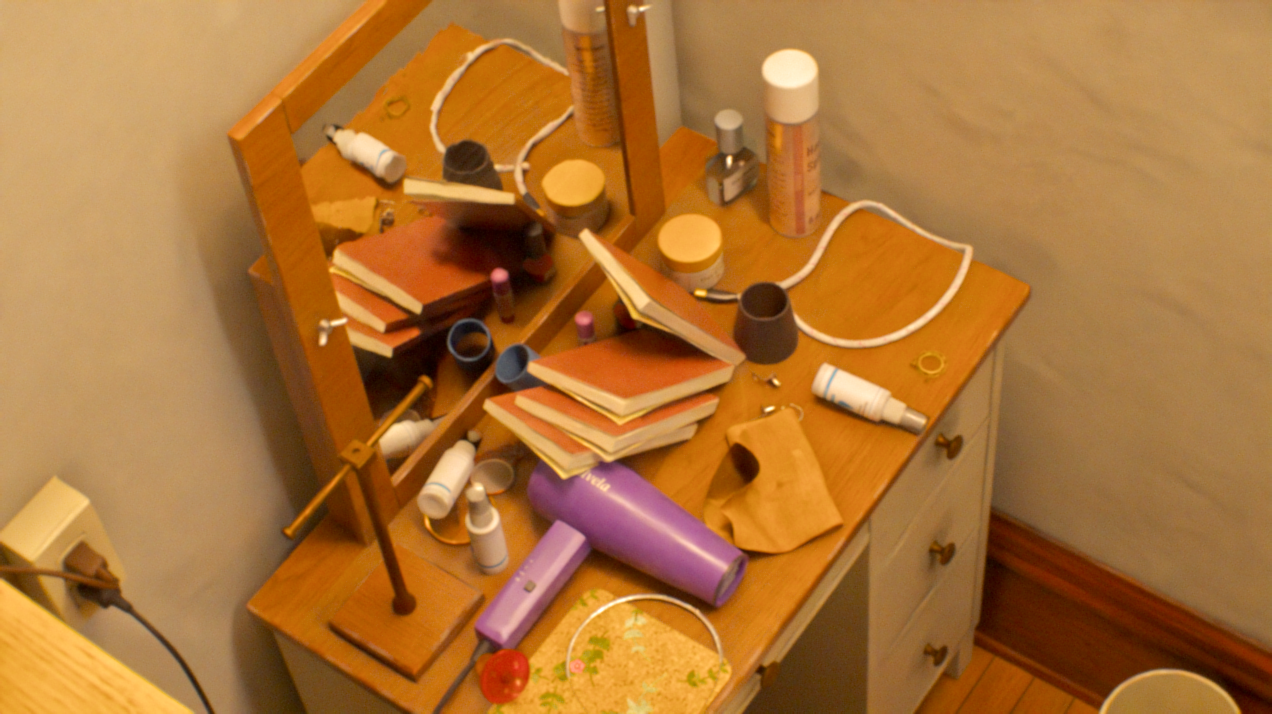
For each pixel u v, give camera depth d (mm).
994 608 2626
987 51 1966
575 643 1886
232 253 1750
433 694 1868
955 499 2279
